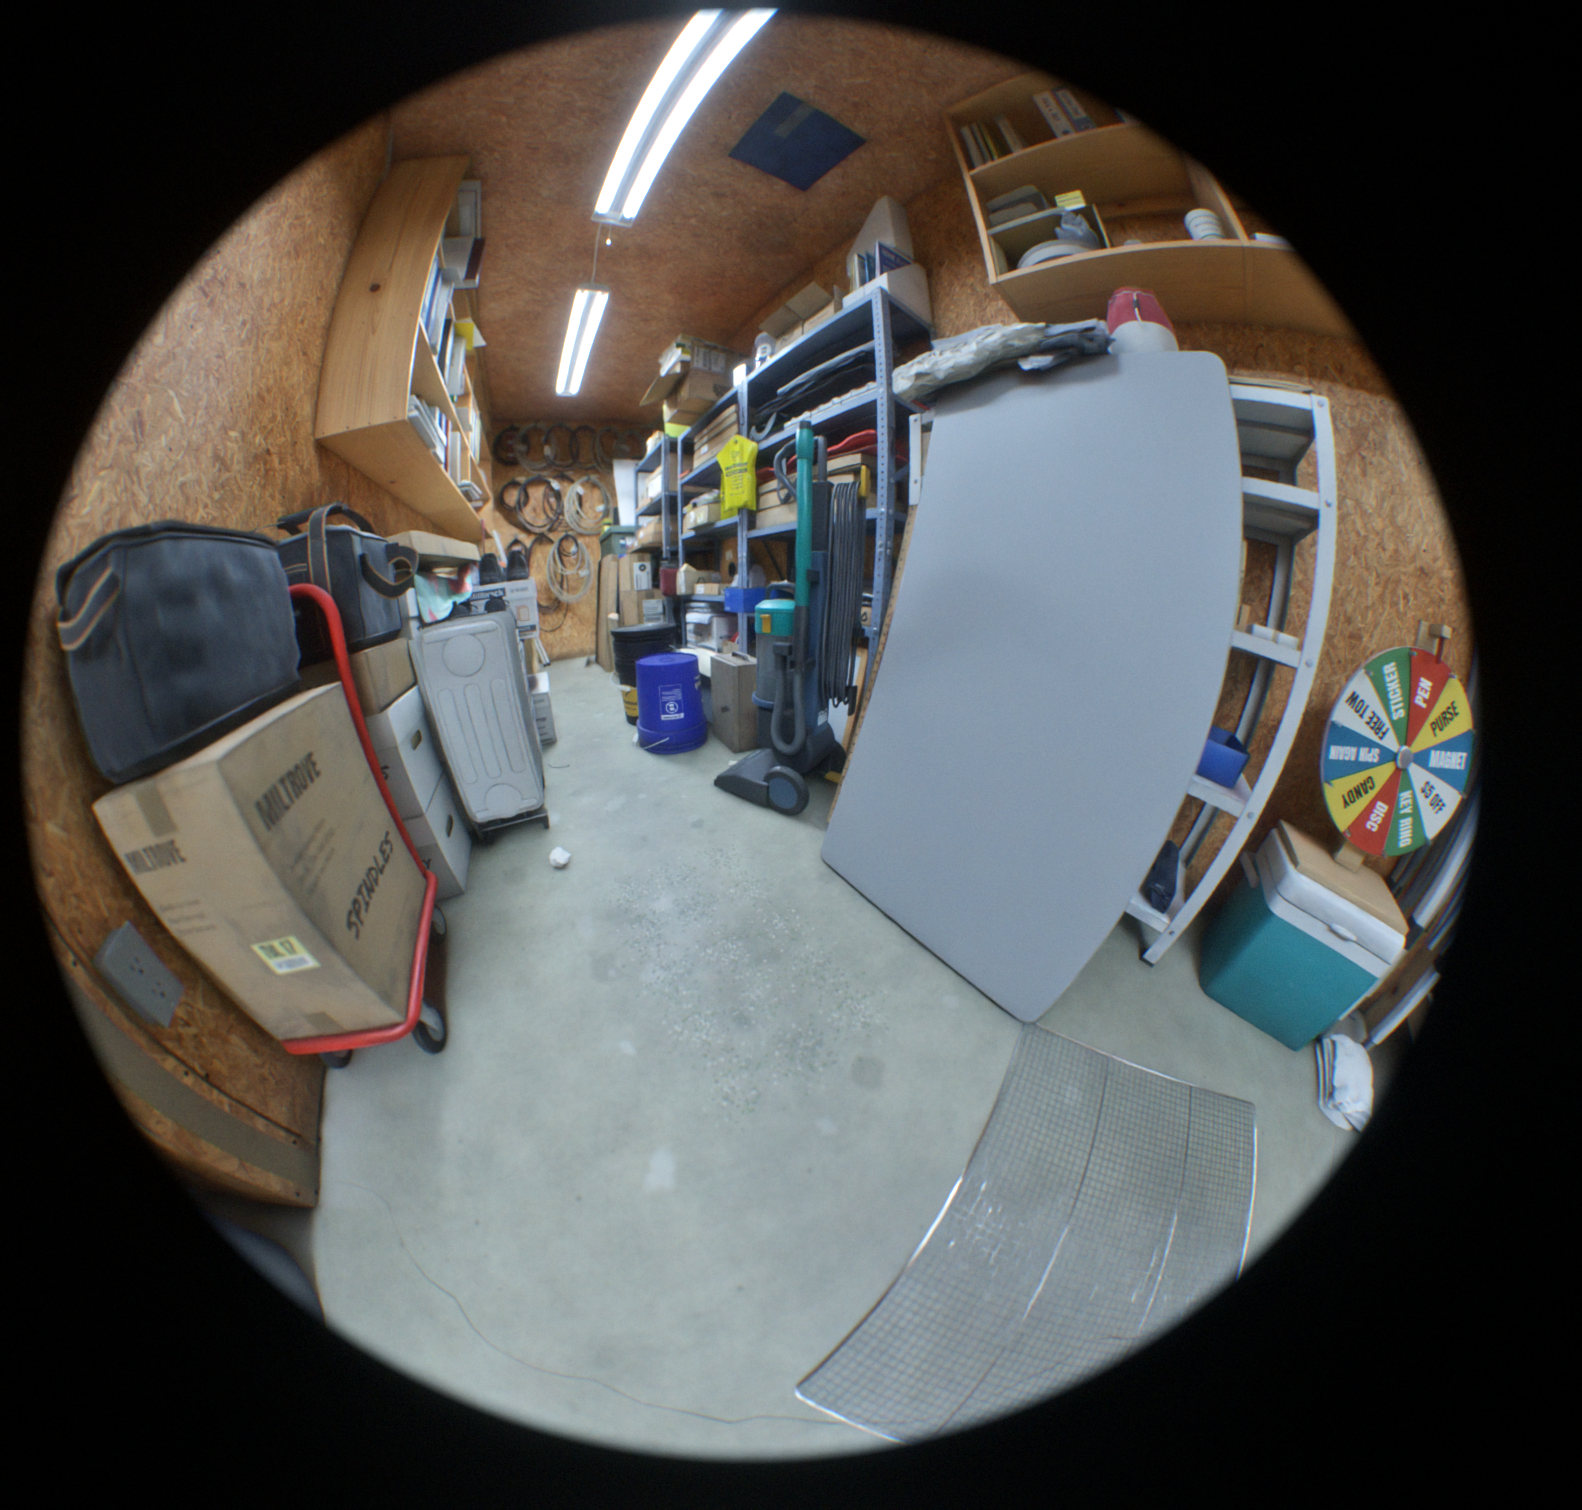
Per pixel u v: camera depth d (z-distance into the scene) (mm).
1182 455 229
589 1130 311
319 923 214
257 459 215
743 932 680
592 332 1213
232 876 137
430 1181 163
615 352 1599
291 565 300
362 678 447
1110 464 331
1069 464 388
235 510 204
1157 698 326
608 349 1551
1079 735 424
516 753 815
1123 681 367
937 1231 169
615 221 506
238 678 179
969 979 521
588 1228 181
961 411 535
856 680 1162
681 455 1898
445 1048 364
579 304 950
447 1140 230
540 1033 439
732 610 1496
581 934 647
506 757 807
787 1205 234
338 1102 191
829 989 554
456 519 1601
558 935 637
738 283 1060
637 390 2166
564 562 3021
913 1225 185
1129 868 342
